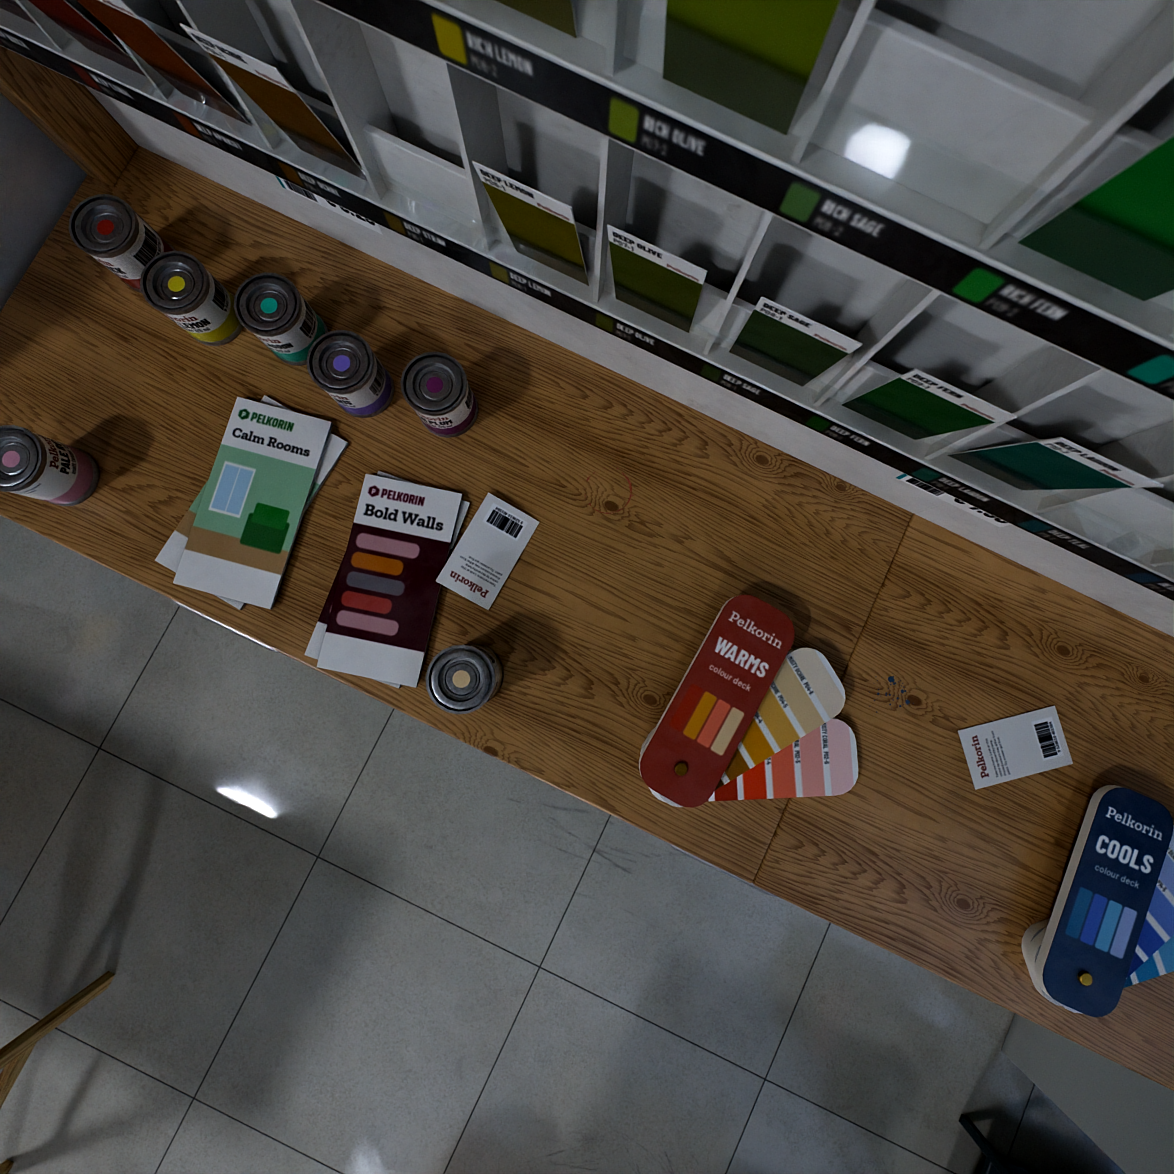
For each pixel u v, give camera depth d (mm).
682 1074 1241
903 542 546
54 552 1313
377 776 1284
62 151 545
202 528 522
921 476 399
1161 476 299
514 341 554
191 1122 1208
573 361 554
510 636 527
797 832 517
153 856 1256
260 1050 1224
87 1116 1204
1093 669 538
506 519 533
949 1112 1248
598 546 537
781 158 227
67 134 505
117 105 508
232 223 558
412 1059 1230
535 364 553
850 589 540
